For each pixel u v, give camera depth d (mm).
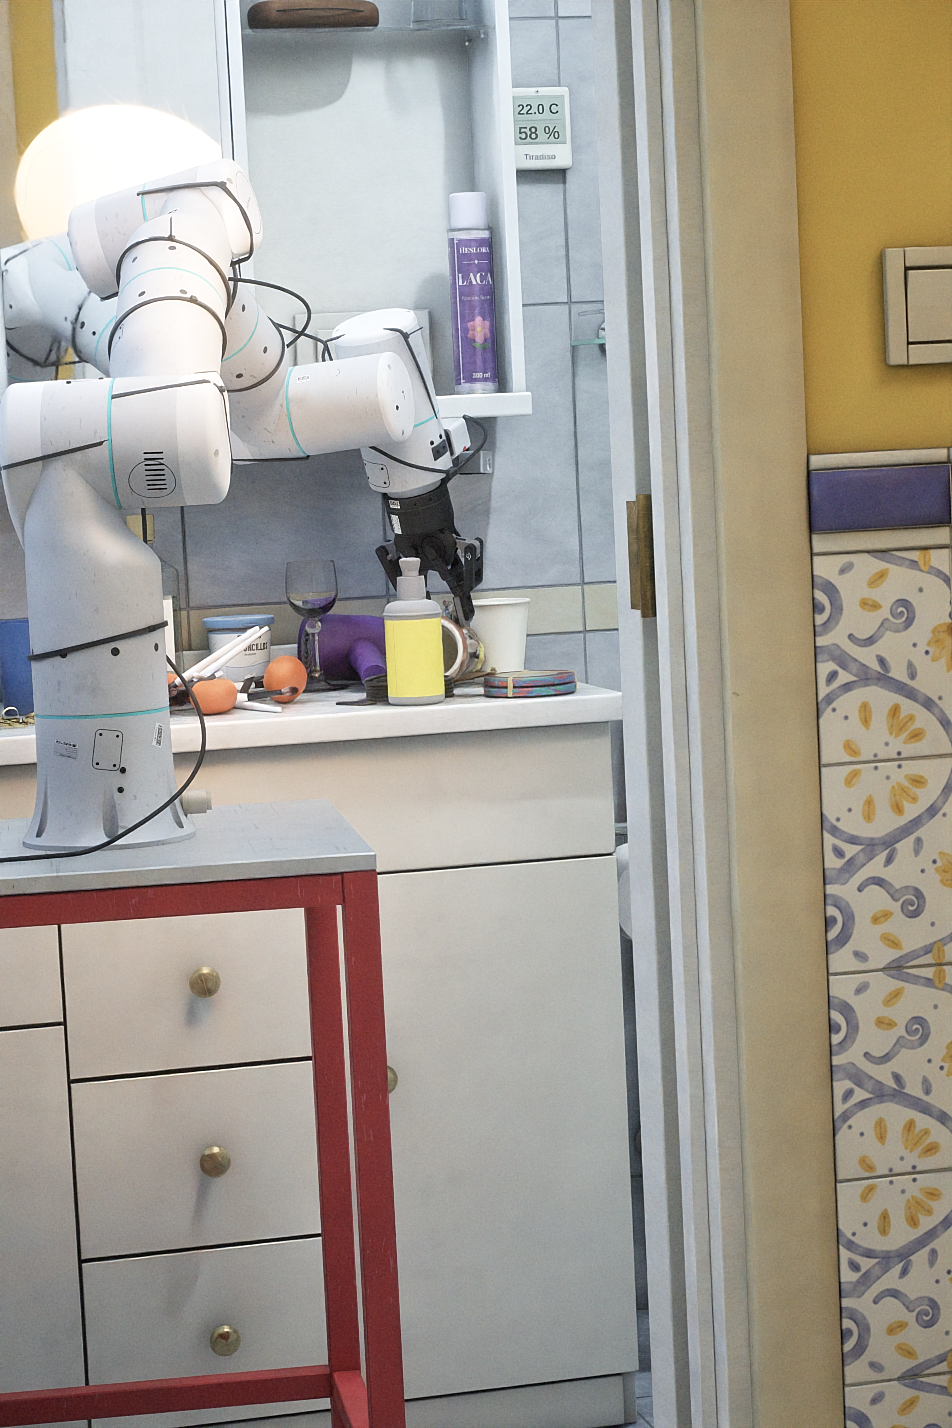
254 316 3467
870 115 2293
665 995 2437
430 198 4005
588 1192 3680
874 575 2310
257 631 3630
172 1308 3573
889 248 2296
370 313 3703
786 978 2315
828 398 2302
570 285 4066
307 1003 3583
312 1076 3591
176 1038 3550
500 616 3872
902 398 2315
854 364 2305
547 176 4047
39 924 2822
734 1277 2337
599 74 2393
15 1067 3509
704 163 2256
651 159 2281
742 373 2270
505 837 3623
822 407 2301
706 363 2278
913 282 2298
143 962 3534
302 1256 3604
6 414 2949
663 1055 2439
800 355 2284
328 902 2857
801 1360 2341
